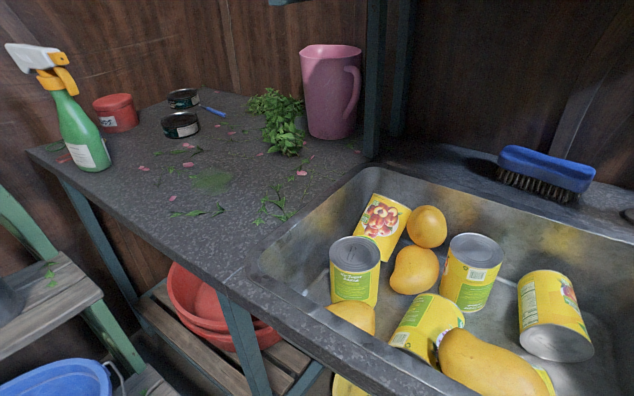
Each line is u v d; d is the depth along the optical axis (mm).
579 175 501
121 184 622
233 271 437
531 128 600
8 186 789
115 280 1029
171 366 1104
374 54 556
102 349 1120
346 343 350
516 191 558
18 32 732
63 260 704
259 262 455
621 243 454
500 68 583
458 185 573
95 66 840
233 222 519
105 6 820
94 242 934
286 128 660
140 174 649
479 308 534
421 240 538
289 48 830
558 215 503
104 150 657
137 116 862
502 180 587
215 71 1034
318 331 363
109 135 813
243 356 599
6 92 744
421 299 479
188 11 972
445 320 444
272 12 805
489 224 555
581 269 496
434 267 544
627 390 433
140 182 625
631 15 474
